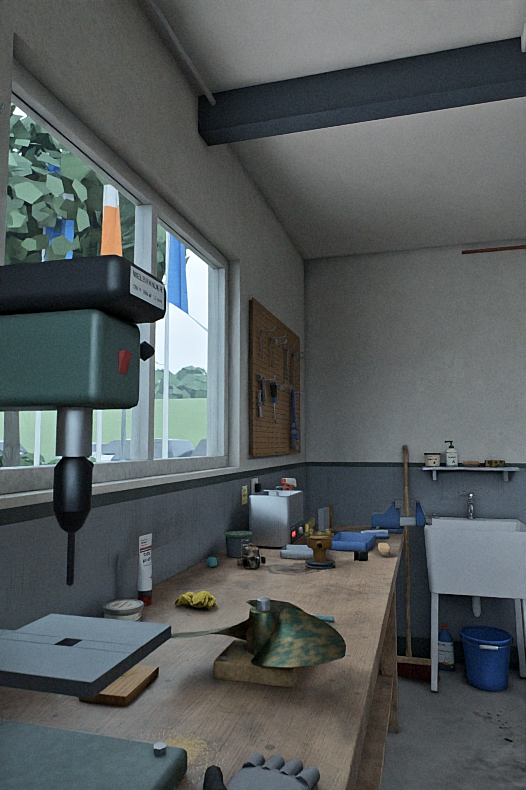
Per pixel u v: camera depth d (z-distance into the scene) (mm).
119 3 1484
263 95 1939
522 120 2169
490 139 2304
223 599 1433
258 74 1896
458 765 2256
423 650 3375
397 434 3532
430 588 2962
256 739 755
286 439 3072
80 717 816
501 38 1729
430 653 3363
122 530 1426
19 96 1209
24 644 611
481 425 3401
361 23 1667
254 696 883
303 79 1903
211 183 2116
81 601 1249
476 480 3381
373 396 3594
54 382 594
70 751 671
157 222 1779
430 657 3361
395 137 2288
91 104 1342
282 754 718
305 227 3239
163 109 1727
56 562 1168
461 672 3172
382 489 3527
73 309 608
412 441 3503
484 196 2836
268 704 856
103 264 576
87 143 1410
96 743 689
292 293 3425
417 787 2113
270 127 1966
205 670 985
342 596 1460
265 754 718
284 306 3212
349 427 3618
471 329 3465
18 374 607
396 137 2288
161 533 1637
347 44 1754
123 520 1432
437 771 2215
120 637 633
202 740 752
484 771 2215
